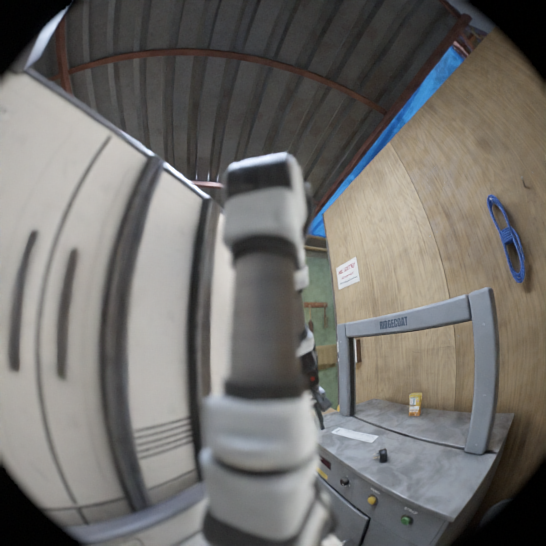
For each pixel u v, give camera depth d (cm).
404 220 95.2
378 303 112.5
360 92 85.8
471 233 56.0
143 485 10.8
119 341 16.3
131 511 7.9
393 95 81.6
